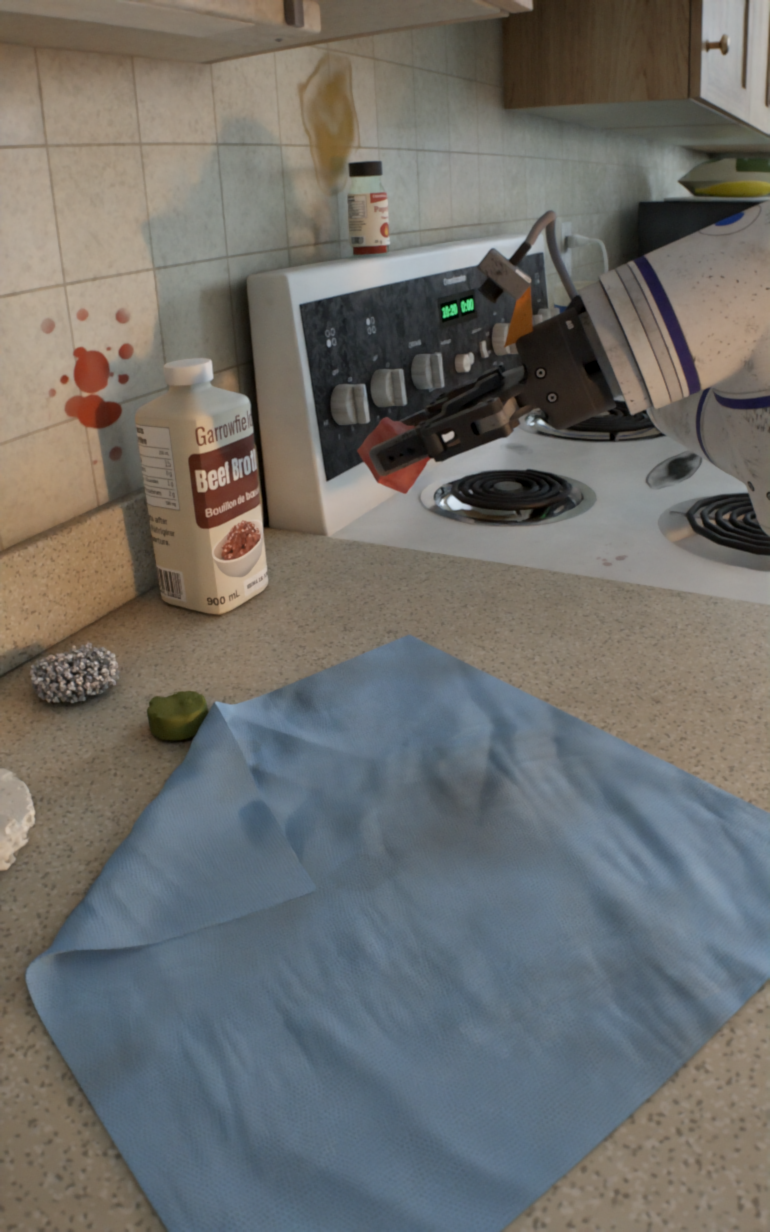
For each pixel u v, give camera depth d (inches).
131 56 27.61
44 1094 13.43
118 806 20.66
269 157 34.94
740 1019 13.96
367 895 17.49
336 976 15.59
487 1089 13.19
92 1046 14.27
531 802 19.83
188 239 31.75
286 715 23.92
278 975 15.67
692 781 20.05
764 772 20.17
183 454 27.83
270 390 35.37
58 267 26.84
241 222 34.18
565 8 50.10
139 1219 11.46
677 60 48.26
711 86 51.05
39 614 27.77
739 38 60.60
